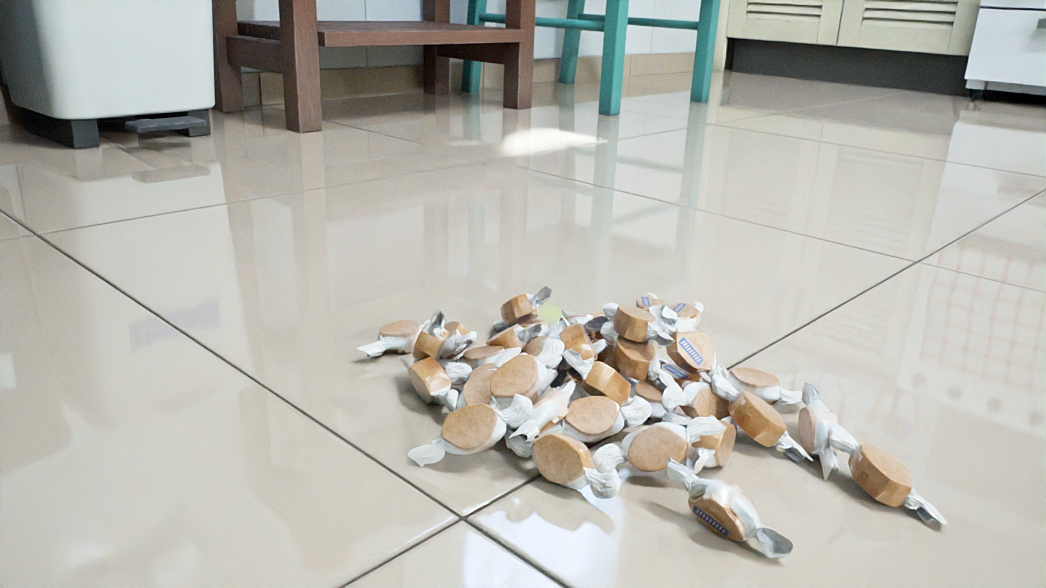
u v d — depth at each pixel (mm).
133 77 1165
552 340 461
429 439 457
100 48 1121
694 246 826
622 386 463
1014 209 1029
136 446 438
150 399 487
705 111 1780
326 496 402
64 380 505
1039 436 486
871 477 410
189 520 380
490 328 608
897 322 650
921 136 1564
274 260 735
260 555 359
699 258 789
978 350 604
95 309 612
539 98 1878
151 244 764
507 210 930
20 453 427
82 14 1091
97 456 428
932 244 865
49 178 987
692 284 718
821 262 792
